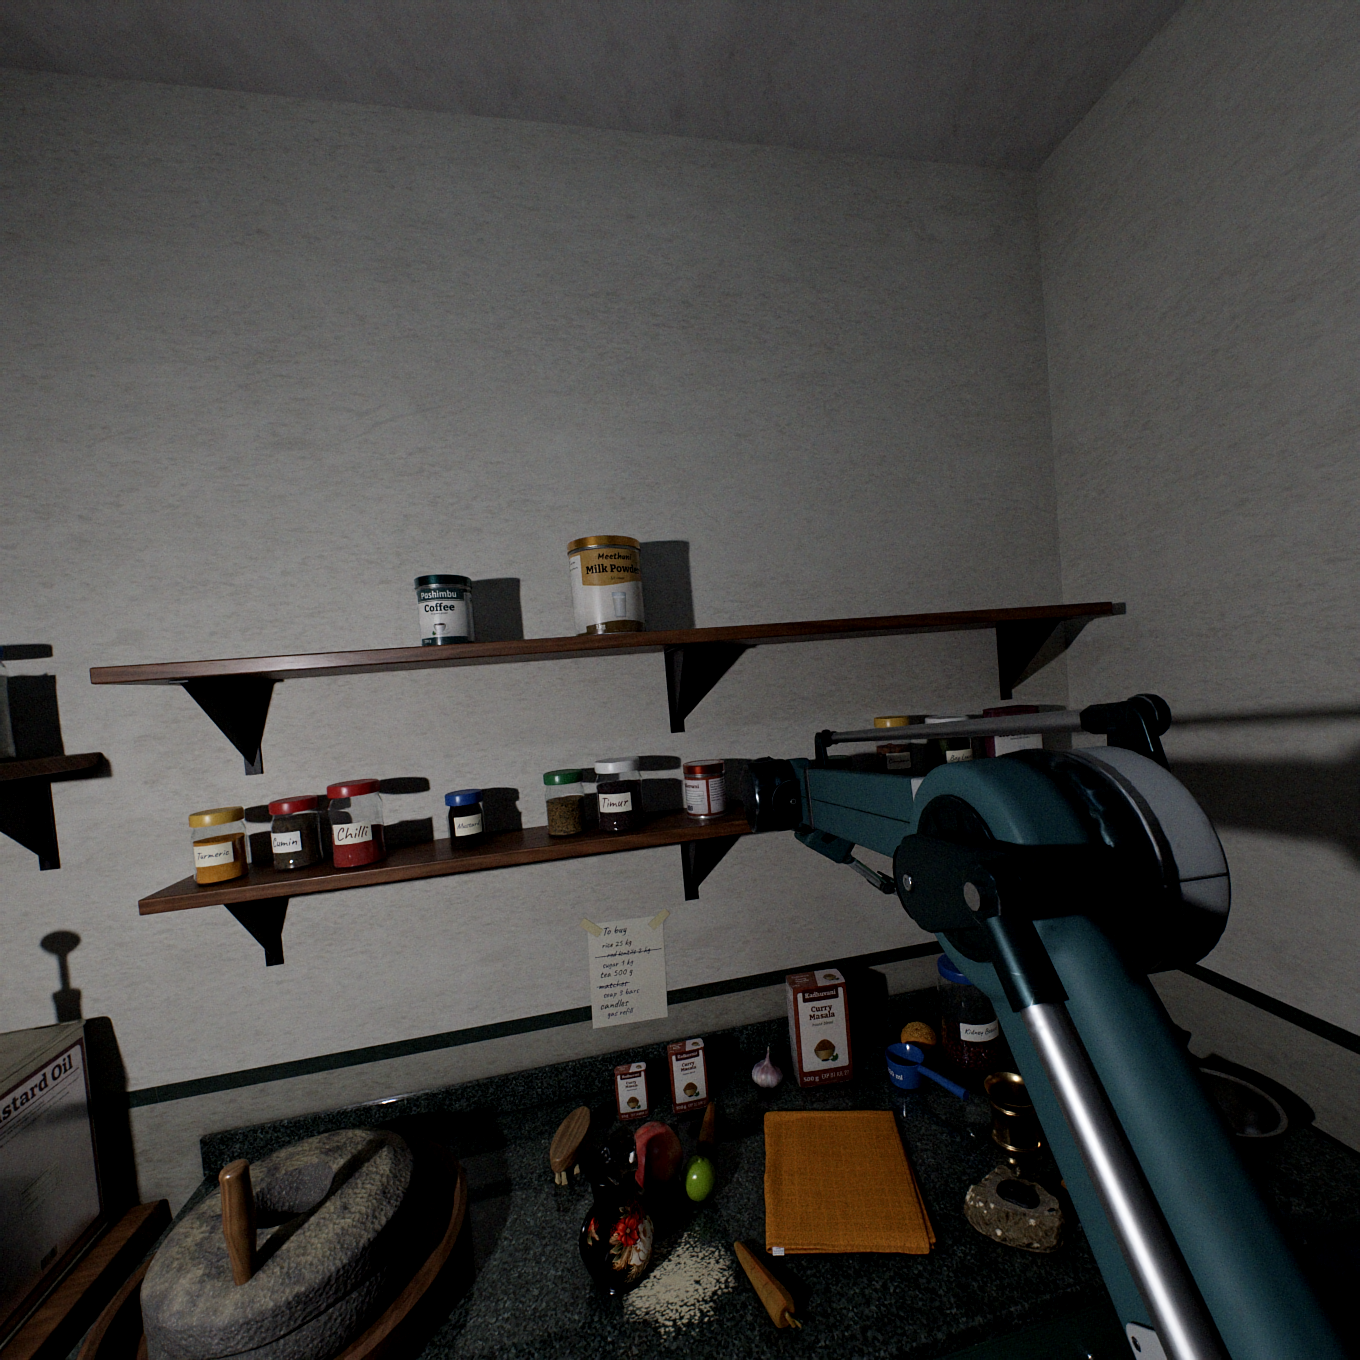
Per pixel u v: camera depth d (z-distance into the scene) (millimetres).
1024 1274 771
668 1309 764
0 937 996
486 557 1141
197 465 1043
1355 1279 196
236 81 1031
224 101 1044
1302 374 914
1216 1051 1137
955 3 1002
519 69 1050
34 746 1001
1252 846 1043
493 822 1151
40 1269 868
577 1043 1189
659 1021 1221
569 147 1161
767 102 1148
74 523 1008
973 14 1022
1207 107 1010
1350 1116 938
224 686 997
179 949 1048
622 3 962
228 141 1046
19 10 905
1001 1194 839
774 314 1249
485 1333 753
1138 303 1158
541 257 1154
